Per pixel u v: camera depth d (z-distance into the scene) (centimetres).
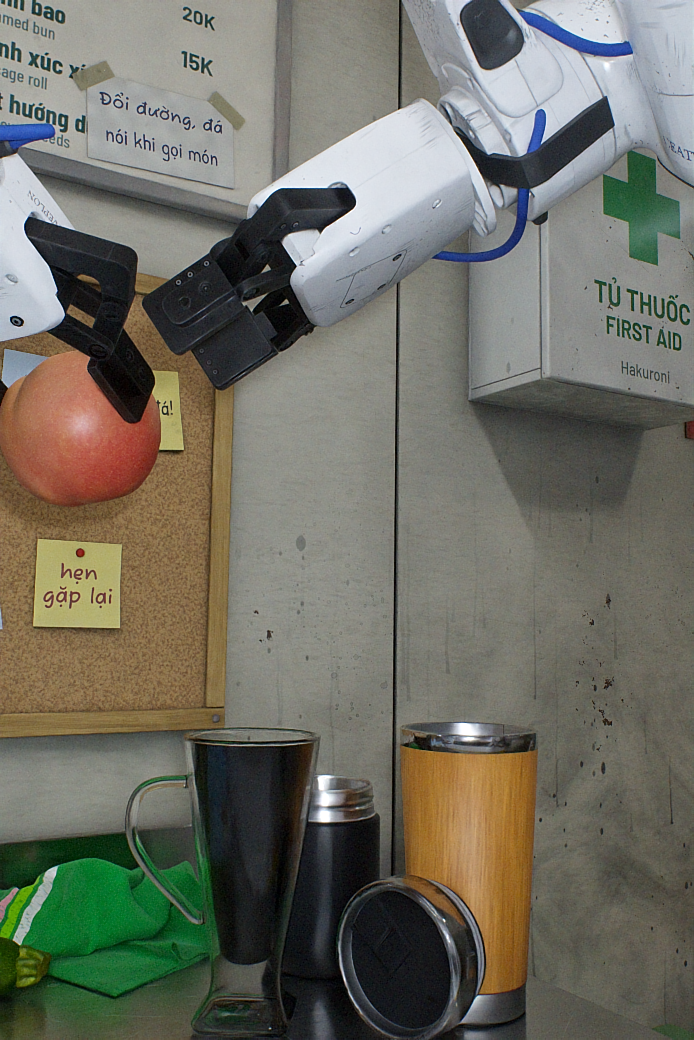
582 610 120.2
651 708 125.1
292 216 41.5
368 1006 56.5
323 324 52.4
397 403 108.6
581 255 106.4
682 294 114.8
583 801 117.5
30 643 83.8
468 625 110.6
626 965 118.8
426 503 109.0
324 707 99.8
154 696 89.2
